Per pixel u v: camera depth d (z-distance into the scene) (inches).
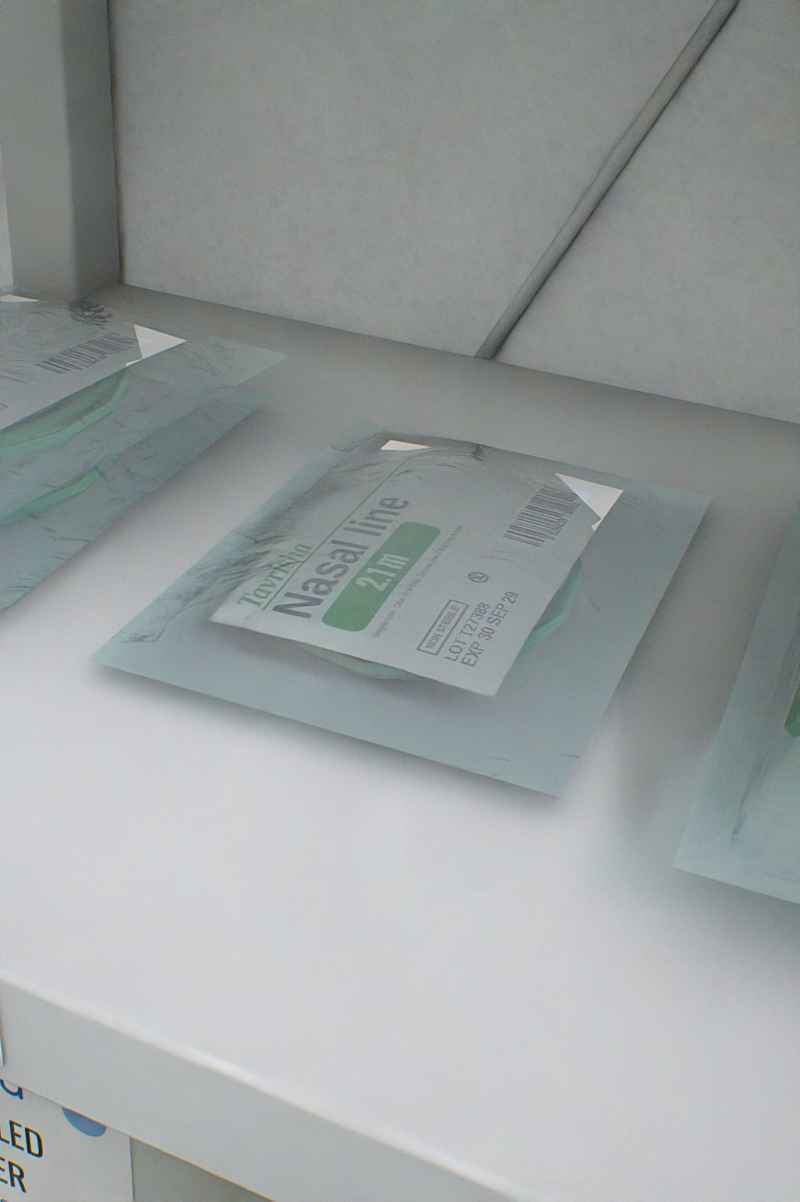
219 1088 9.25
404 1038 9.41
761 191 17.77
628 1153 8.73
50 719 12.26
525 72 18.37
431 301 20.34
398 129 19.43
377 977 9.87
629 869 10.93
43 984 9.69
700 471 17.09
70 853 10.82
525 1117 8.92
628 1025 9.60
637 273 18.89
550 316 19.67
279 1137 9.21
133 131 21.20
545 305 19.63
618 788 11.78
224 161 20.77
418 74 18.98
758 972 10.07
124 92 20.98
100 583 14.25
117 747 11.97
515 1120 8.90
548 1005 9.72
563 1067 9.27
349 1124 8.87
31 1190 18.26
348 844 11.04
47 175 20.47
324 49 19.38
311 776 11.74
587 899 10.63
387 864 10.86
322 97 19.69
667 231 18.48
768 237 17.98
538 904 10.56
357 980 9.83
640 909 10.56
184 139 20.89
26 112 20.16
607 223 18.77
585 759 12.10
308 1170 9.23
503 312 19.94
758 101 17.33
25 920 10.19
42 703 12.46
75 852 10.83
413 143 19.42
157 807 11.32
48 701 12.49
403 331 20.74
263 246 21.11
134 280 22.36
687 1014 9.70
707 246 18.35
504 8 18.13
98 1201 17.70
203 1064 9.23
